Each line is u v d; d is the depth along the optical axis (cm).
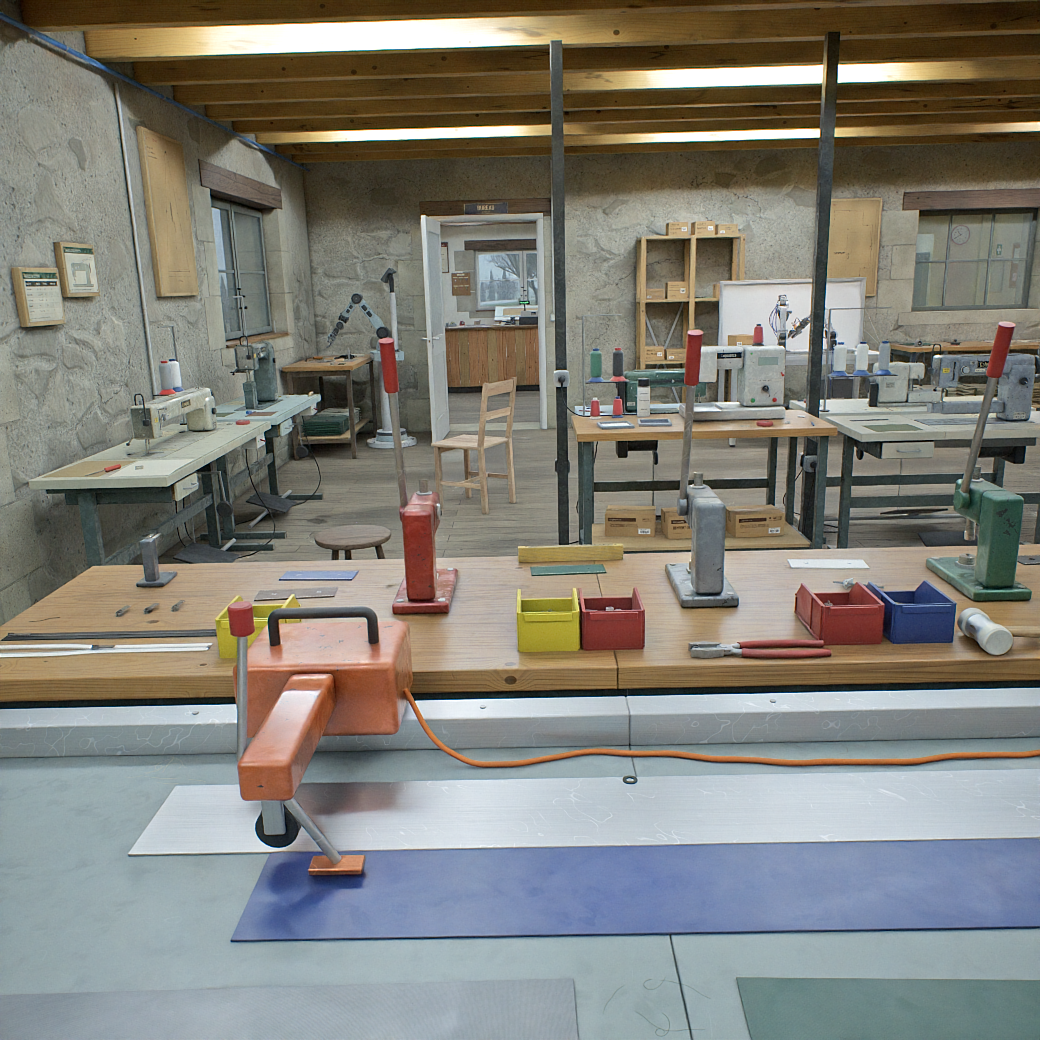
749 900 98.5
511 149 870.6
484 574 199.0
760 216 921.5
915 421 475.9
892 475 539.9
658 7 407.1
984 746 129.6
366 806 118.3
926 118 750.0
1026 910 95.8
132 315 516.1
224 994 87.3
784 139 816.5
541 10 407.5
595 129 754.1
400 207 922.1
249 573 204.2
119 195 503.2
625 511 488.7
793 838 109.1
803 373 960.4
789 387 964.2
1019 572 190.8
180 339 585.9
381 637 132.3
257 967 91.1
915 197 915.1
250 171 742.2
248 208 791.2
